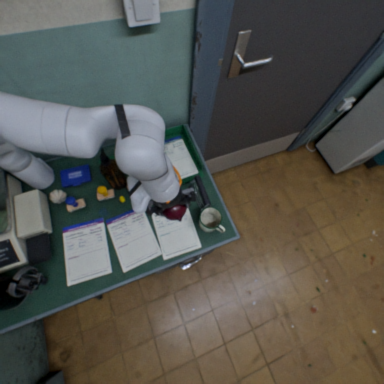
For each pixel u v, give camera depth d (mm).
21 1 469
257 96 1081
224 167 1739
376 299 1479
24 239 733
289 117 1405
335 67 1113
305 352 1324
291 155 1902
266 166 1837
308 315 1407
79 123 269
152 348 1271
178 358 1262
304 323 1386
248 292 1434
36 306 687
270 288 1454
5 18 483
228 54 794
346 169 1887
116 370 1218
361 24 914
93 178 876
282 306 1416
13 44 529
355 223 1691
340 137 1675
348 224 1684
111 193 836
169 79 790
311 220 1673
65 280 722
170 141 968
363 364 1322
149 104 859
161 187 398
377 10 879
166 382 1214
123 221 814
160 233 807
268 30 768
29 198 747
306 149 1940
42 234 738
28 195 751
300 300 1439
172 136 983
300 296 1449
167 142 965
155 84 786
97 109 285
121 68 685
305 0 720
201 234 820
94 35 577
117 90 749
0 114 247
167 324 1326
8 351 987
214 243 810
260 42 801
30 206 736
